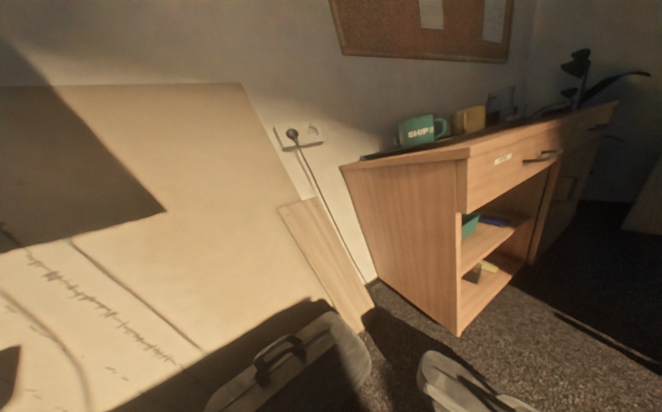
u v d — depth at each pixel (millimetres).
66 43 298
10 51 276
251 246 501
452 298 471
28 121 293
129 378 423
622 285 637
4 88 278
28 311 331
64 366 367
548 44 985
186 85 376
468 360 529
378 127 660
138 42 335
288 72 469
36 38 284
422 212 398
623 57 839
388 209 505
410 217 442
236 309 514
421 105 738
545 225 662
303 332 460
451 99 821
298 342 430
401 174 391
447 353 557
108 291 378
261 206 494
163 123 370
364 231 737
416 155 325
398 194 435
